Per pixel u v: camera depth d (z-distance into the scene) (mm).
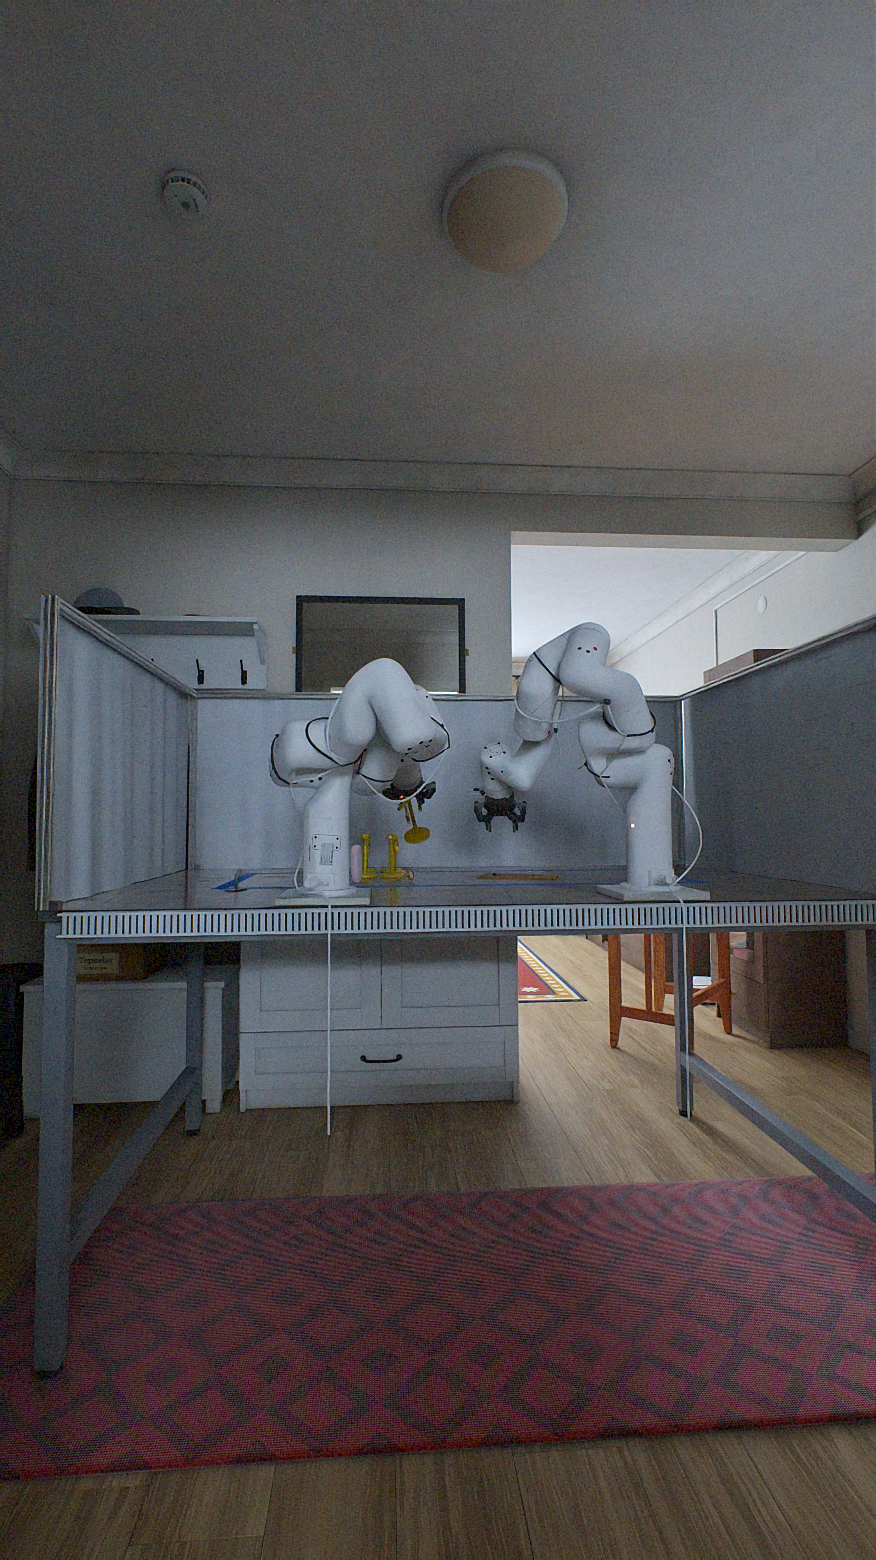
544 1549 1006
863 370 2348
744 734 2145
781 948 3190
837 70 1402
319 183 1646
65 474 2897
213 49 1358
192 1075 2256
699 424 2667
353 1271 1618
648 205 1710
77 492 2909
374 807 2486
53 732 1370
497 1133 2329
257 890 1700
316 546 2968
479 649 2993
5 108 1469
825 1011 3188
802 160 1594
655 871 1492
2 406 2529
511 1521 1046
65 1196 1345
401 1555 999
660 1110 2506
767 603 3883
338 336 2170
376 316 2084
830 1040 3182
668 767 1511
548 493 3045
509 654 3001
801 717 1856
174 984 2498
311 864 1452
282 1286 1567
